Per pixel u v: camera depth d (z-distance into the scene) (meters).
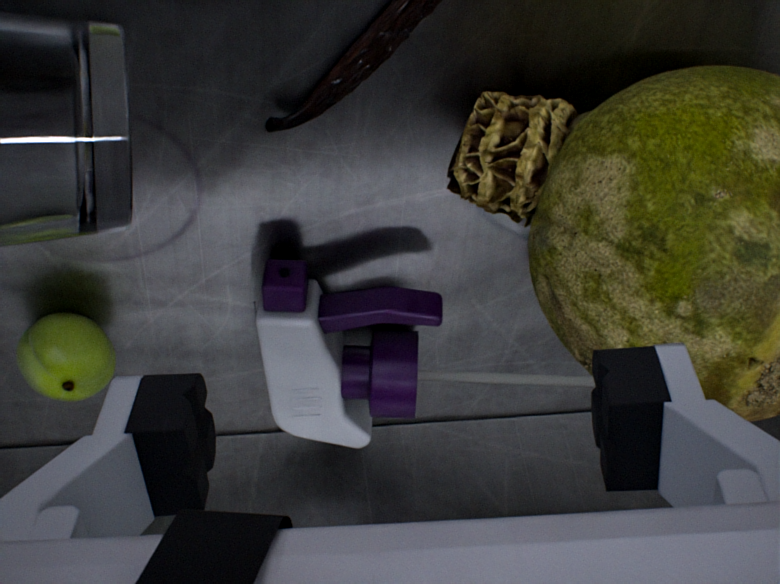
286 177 0.395
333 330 0.425
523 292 0.458
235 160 0.387
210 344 0.459
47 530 0.152
